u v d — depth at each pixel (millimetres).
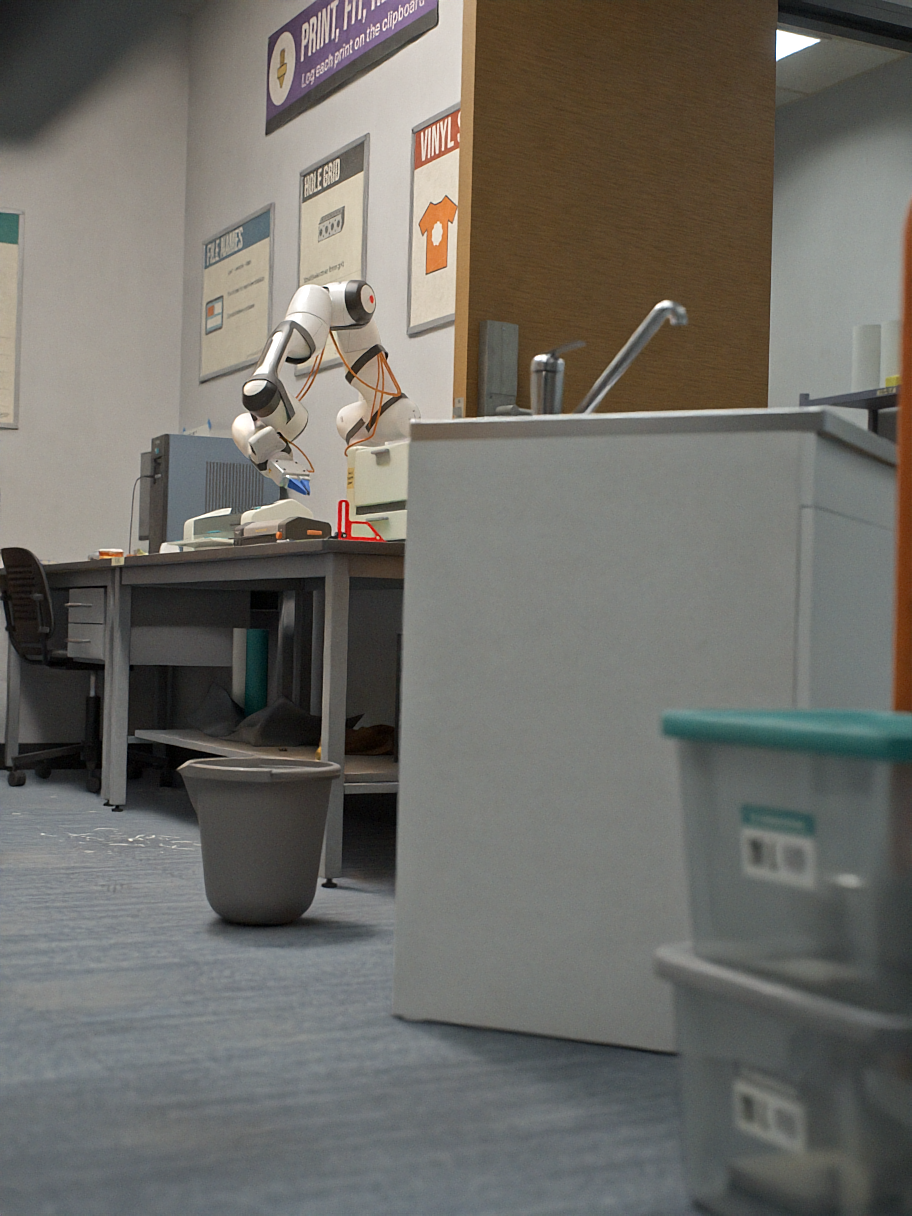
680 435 2312
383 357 4383
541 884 2385
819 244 7425
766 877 1582
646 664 2326
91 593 5398
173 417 6705
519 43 3612
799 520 2245
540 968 2383
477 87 3545
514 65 3604
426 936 2460
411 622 2481
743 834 1609
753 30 4040
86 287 6546
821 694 2288
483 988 2420
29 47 438
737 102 4009
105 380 6581
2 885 3626
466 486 2448
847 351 7244
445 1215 1649
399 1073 2173
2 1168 1755
